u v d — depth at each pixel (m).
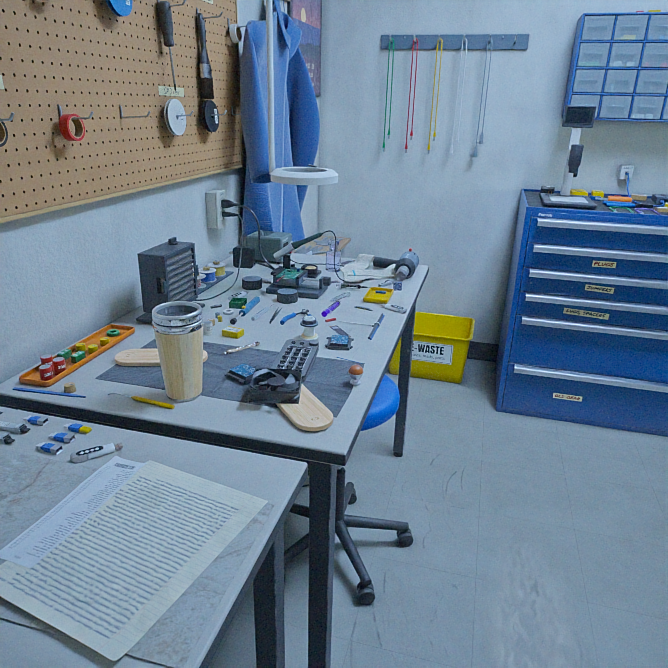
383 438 2.335
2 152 1.014
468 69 2.601
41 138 1.097
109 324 1.355
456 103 2.624
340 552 1.736
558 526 1.868
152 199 1.521
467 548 1.765
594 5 2.390
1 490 0.795
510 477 2.110
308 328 1.323
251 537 0.721
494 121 2.649
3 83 0.999
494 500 1.984
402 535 1.749
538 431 2.415
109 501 0.778
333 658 1.404
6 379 1.112
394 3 2.584
